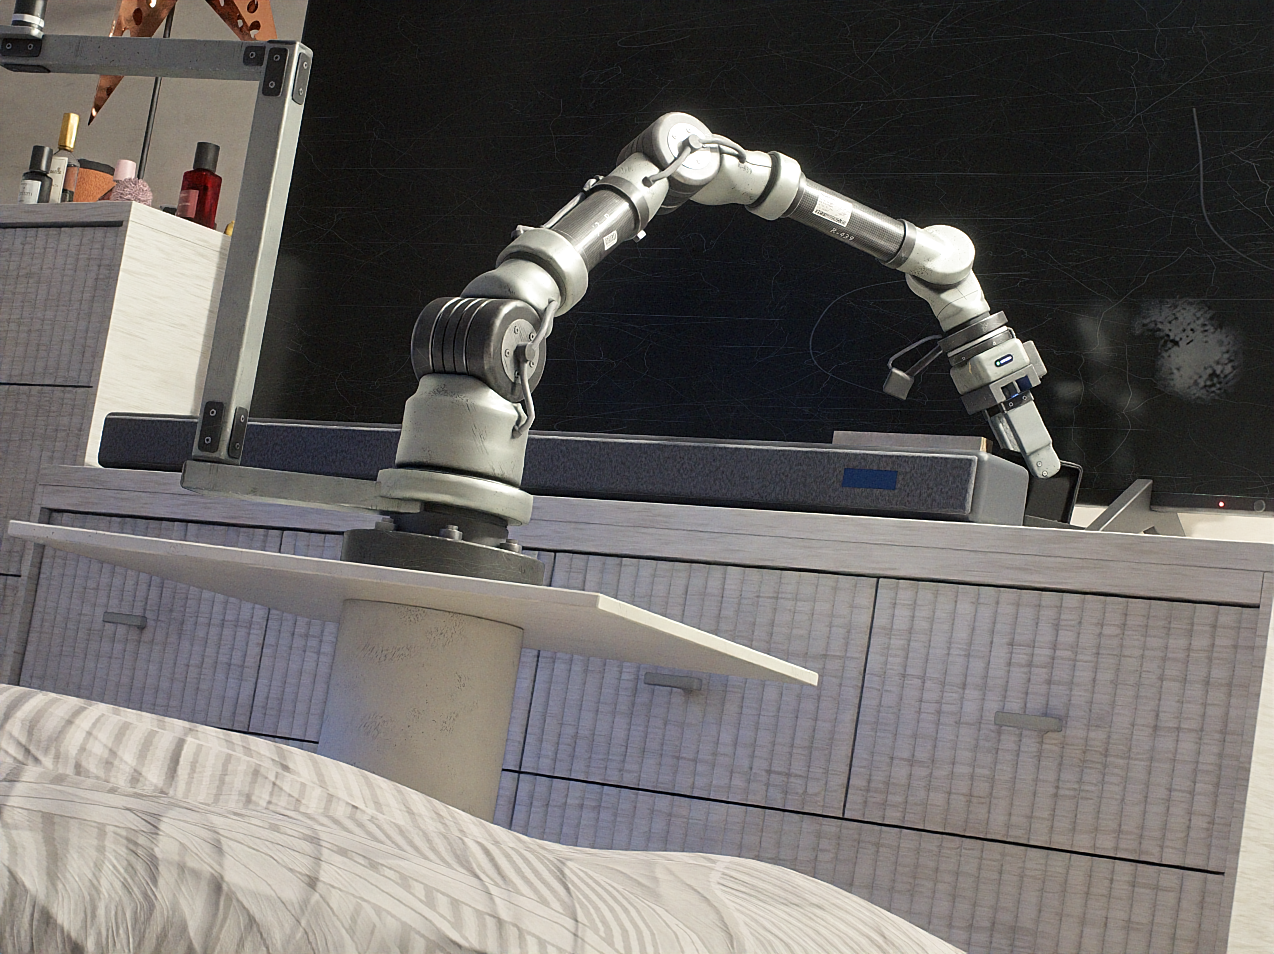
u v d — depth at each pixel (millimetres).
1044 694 2526
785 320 3058
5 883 1080
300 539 3133
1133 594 2485
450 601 2212
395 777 2303
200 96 4171
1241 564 2419
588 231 2507
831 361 3010
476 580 2104
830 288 3030
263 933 1176
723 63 3182
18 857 1099
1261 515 2675
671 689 2783
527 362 2410
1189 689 2440
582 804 2822
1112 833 2458
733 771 2716
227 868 1194
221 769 1607
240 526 3531
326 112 3563
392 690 2314
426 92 3461
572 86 3316
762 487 2761
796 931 1529
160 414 3326
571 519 2883
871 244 2718
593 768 2819
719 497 2792
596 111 3285
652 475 2847
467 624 2327
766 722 2703
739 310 3099
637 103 3249
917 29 3027
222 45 2525
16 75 4449
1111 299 2816
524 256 2465
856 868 2610
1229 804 2396
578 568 2882
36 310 3618
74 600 3342
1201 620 2446
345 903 1233
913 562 2622
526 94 3358
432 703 2313
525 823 2860
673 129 2592
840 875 2618
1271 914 2417
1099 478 2784
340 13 3583
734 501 2784
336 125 3547
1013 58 2944
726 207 3139
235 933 1163
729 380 3088
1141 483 2747
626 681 2816
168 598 3244
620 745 2804
